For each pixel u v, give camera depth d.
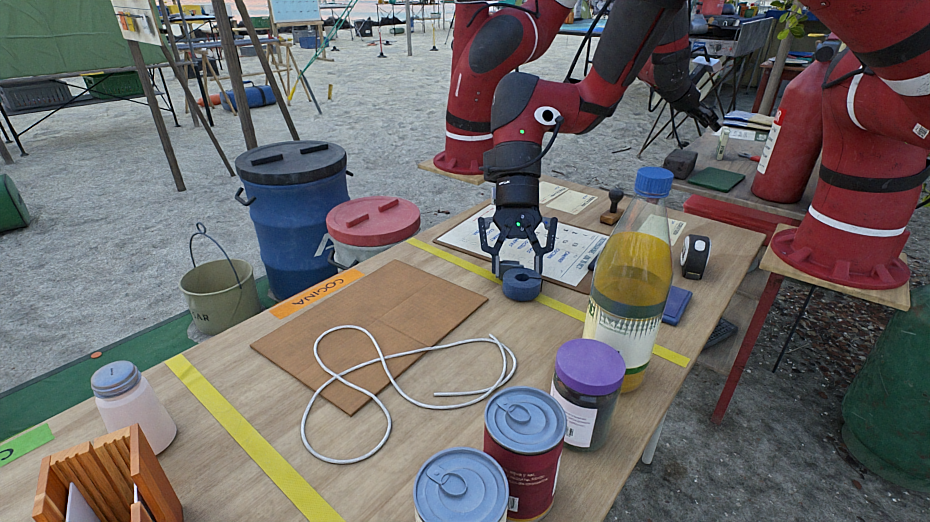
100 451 0.376
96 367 1.621
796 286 2.083
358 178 3.210
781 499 1.222
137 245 2.376
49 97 3.671
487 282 0.803
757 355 1.698
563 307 0.742
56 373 1.595
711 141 1.539
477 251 0.889
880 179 0.722
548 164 3.481
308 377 0.602
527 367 0.626
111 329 1.801
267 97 5.019
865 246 0.769
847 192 0.759
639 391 0.590
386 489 0.474
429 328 0.689
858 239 0.769
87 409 0.560
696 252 0.795
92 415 0.552
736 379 1.327
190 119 4.558
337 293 0.765
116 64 3.643
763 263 0.840
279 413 0.556
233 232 2.506
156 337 1.759
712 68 1.209
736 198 1.128
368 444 0.520
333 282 0.800
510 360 0.637
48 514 0.335
